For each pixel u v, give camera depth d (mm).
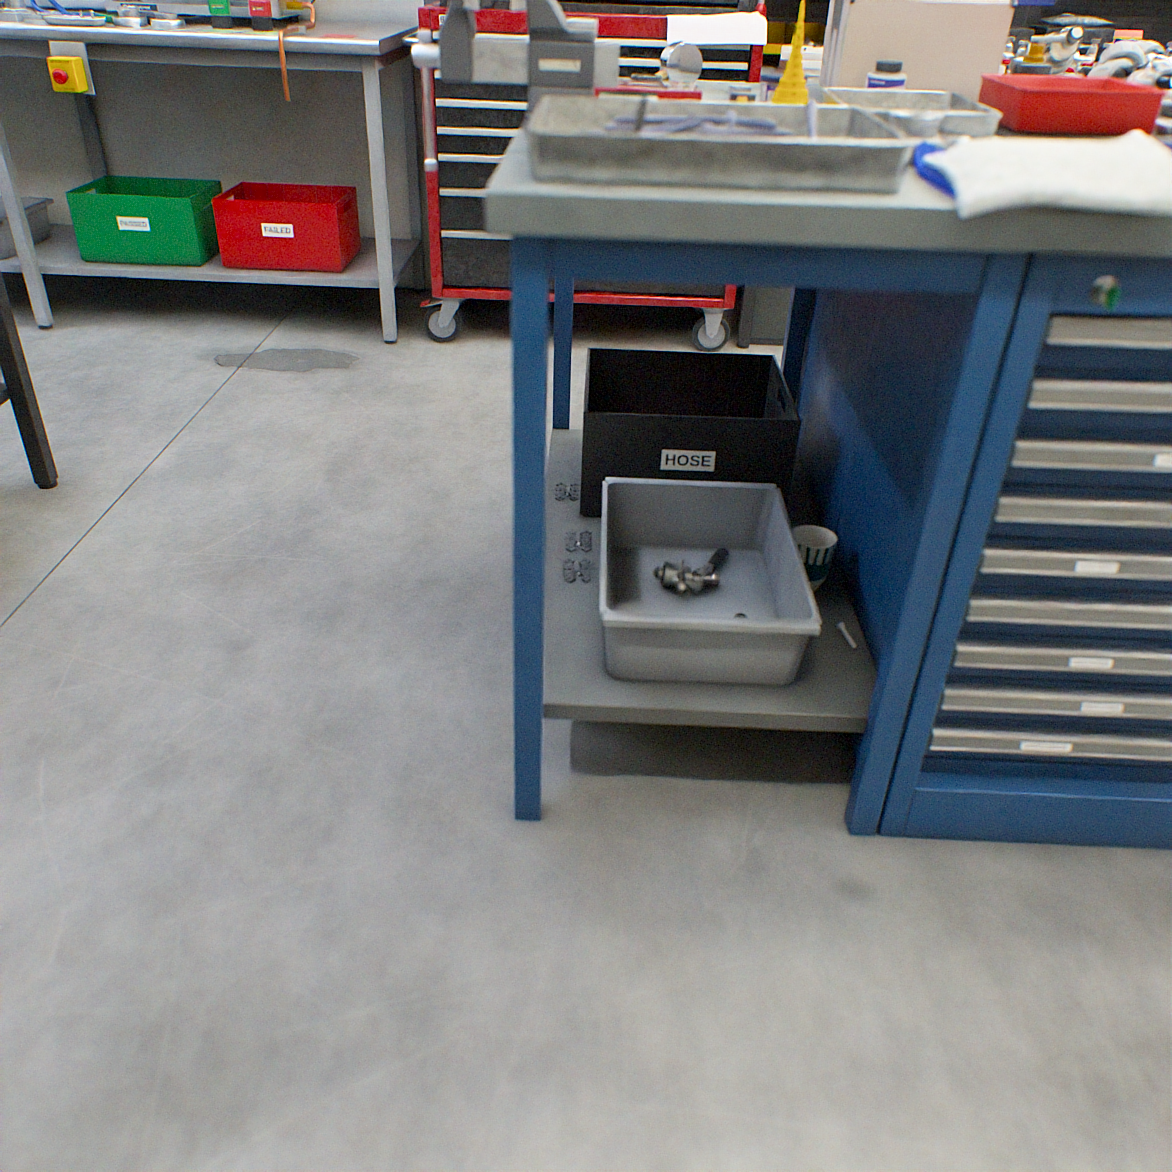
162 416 2803
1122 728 1451
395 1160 1103
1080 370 1173
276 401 2921
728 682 1512
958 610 1310
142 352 3231
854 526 1741
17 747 1644
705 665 1491
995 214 1017
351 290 3890
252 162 3719
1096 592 1331
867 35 1618
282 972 1299
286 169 3728
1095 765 1492
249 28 3040
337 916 1376
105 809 1533
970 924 1397
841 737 1725
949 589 1293
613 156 1048
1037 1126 1159
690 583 1704
